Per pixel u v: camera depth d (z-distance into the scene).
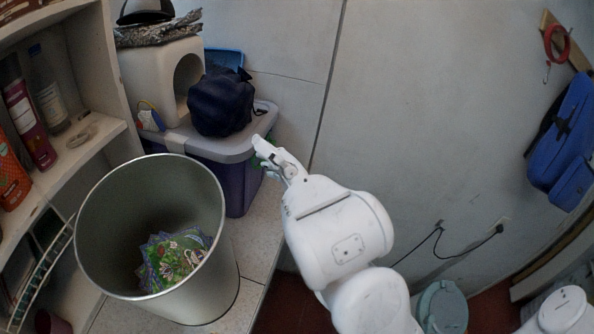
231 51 0.510
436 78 0.402
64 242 0.397
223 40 0.505
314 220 0.194
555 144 0.237
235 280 0.417
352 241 0.174
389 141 0.558
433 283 0.800
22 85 0.144
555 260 0.662
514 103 0.331
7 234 0.125
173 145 0.421
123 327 0.321
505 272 0.765
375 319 0.157
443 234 0.722
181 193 0.421
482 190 0.532
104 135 0.335
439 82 0.405
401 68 0.423
